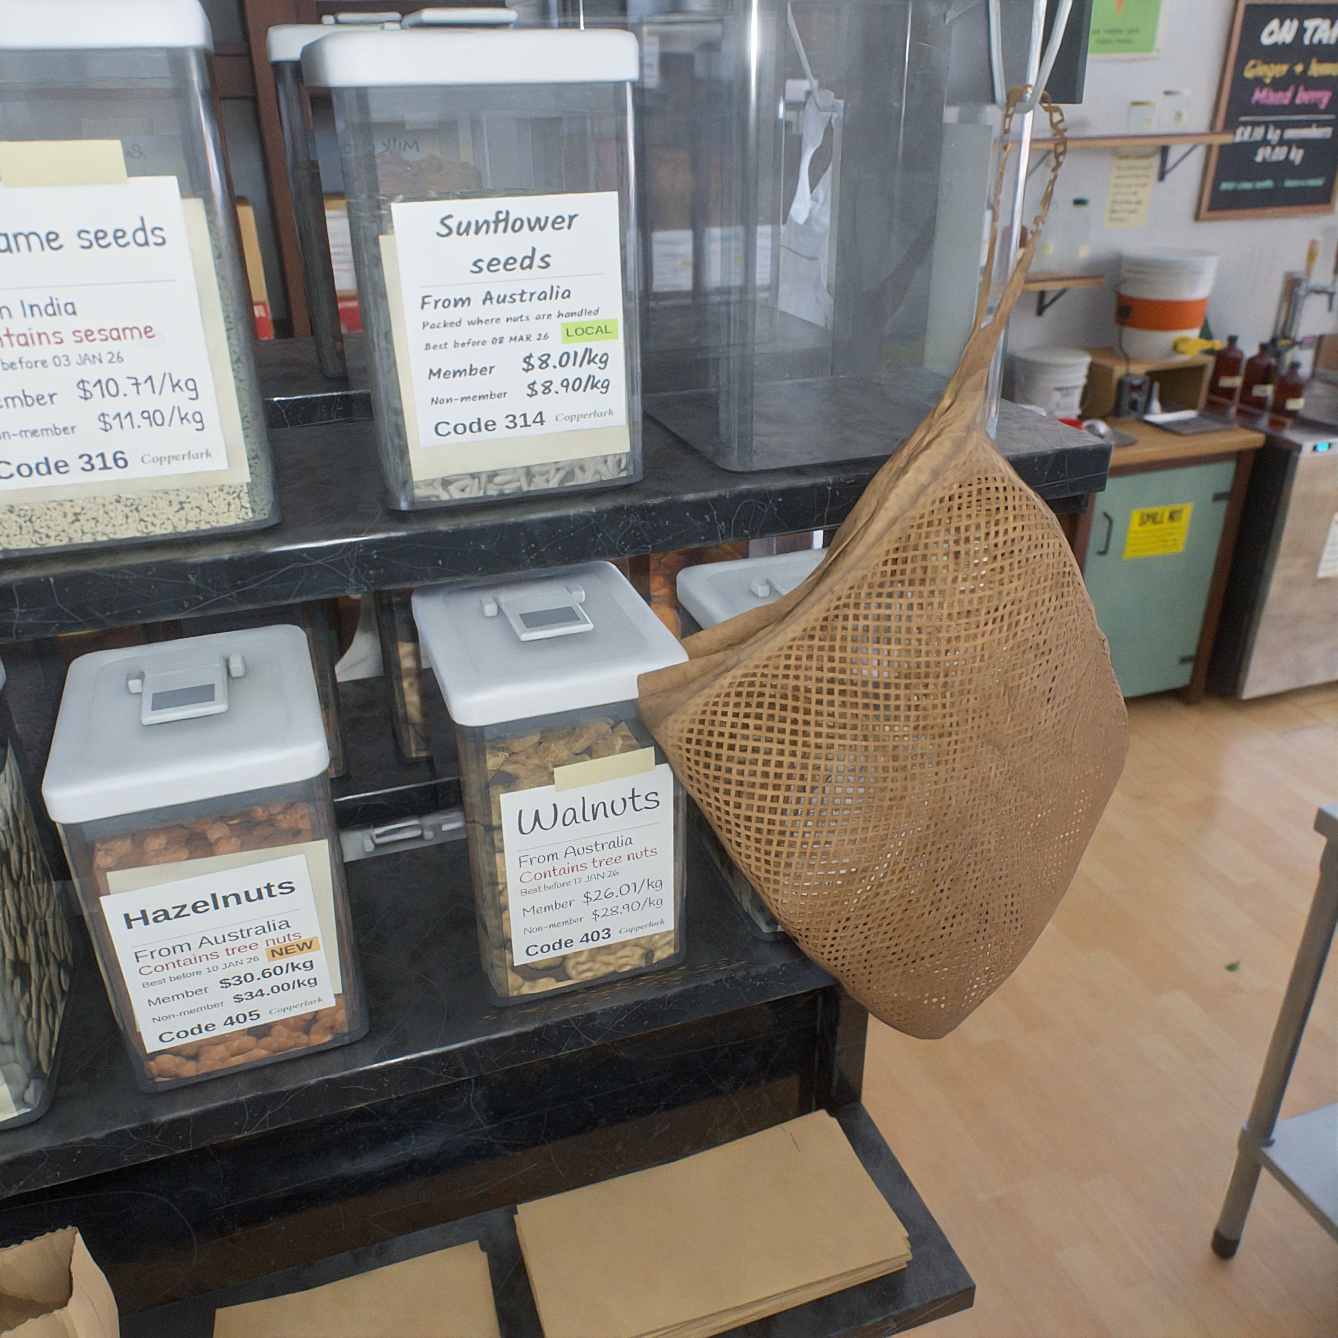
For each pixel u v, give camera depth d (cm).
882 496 51.3
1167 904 282.6
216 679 57.0
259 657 61.4
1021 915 64.1
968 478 50.9
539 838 59.0
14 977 54.8
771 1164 93.3
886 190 69.3
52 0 38.4
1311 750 345.2
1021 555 54.0
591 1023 63.3
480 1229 92.0
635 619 61.6
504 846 58.5
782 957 66.6
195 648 62.6
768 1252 86.3
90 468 44.9
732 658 53.2
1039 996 255.2
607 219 47.2
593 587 65.8
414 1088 61.3
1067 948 269.0
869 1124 100.6
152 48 40.1
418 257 45.4
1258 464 338.4
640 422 51.8
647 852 61.6
